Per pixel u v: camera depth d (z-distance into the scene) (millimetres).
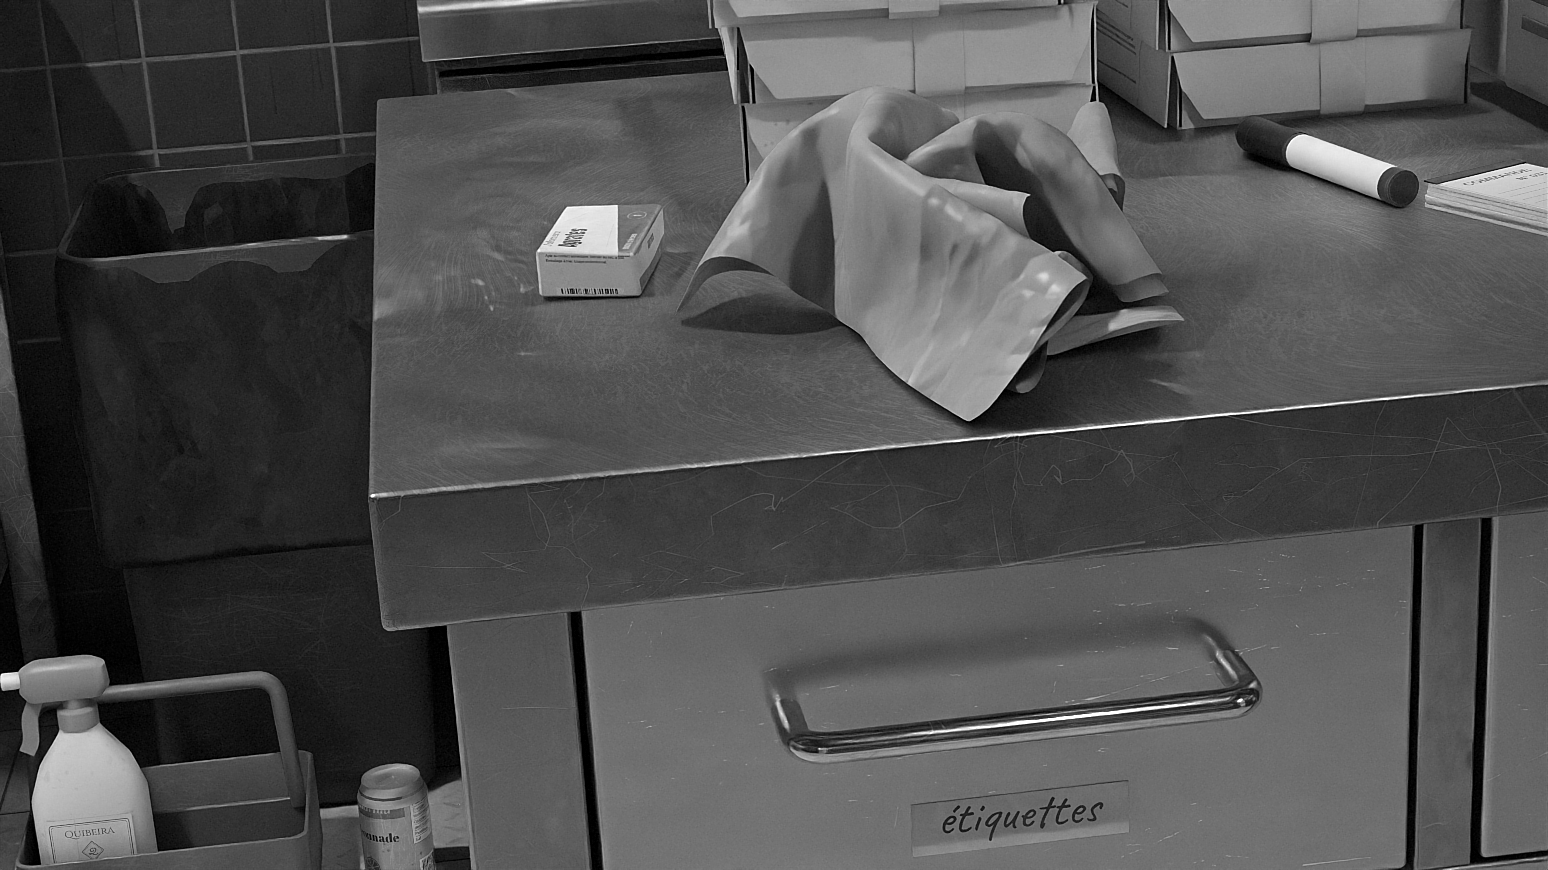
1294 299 1078
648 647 974
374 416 1000
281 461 2541
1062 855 1025
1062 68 1291
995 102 1304
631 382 1021
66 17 2838
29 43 2841
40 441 2979
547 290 1134
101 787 2410
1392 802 1038
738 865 1007
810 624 980
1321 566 1001
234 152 2907
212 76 2878
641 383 1020
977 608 987
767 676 984
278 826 2526
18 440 2889
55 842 2419
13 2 2825
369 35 2888
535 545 930
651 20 2220
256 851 2430
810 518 941
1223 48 1367
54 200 2897
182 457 2521
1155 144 1351
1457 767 1039
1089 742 1011
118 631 3062
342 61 2892
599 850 1000
